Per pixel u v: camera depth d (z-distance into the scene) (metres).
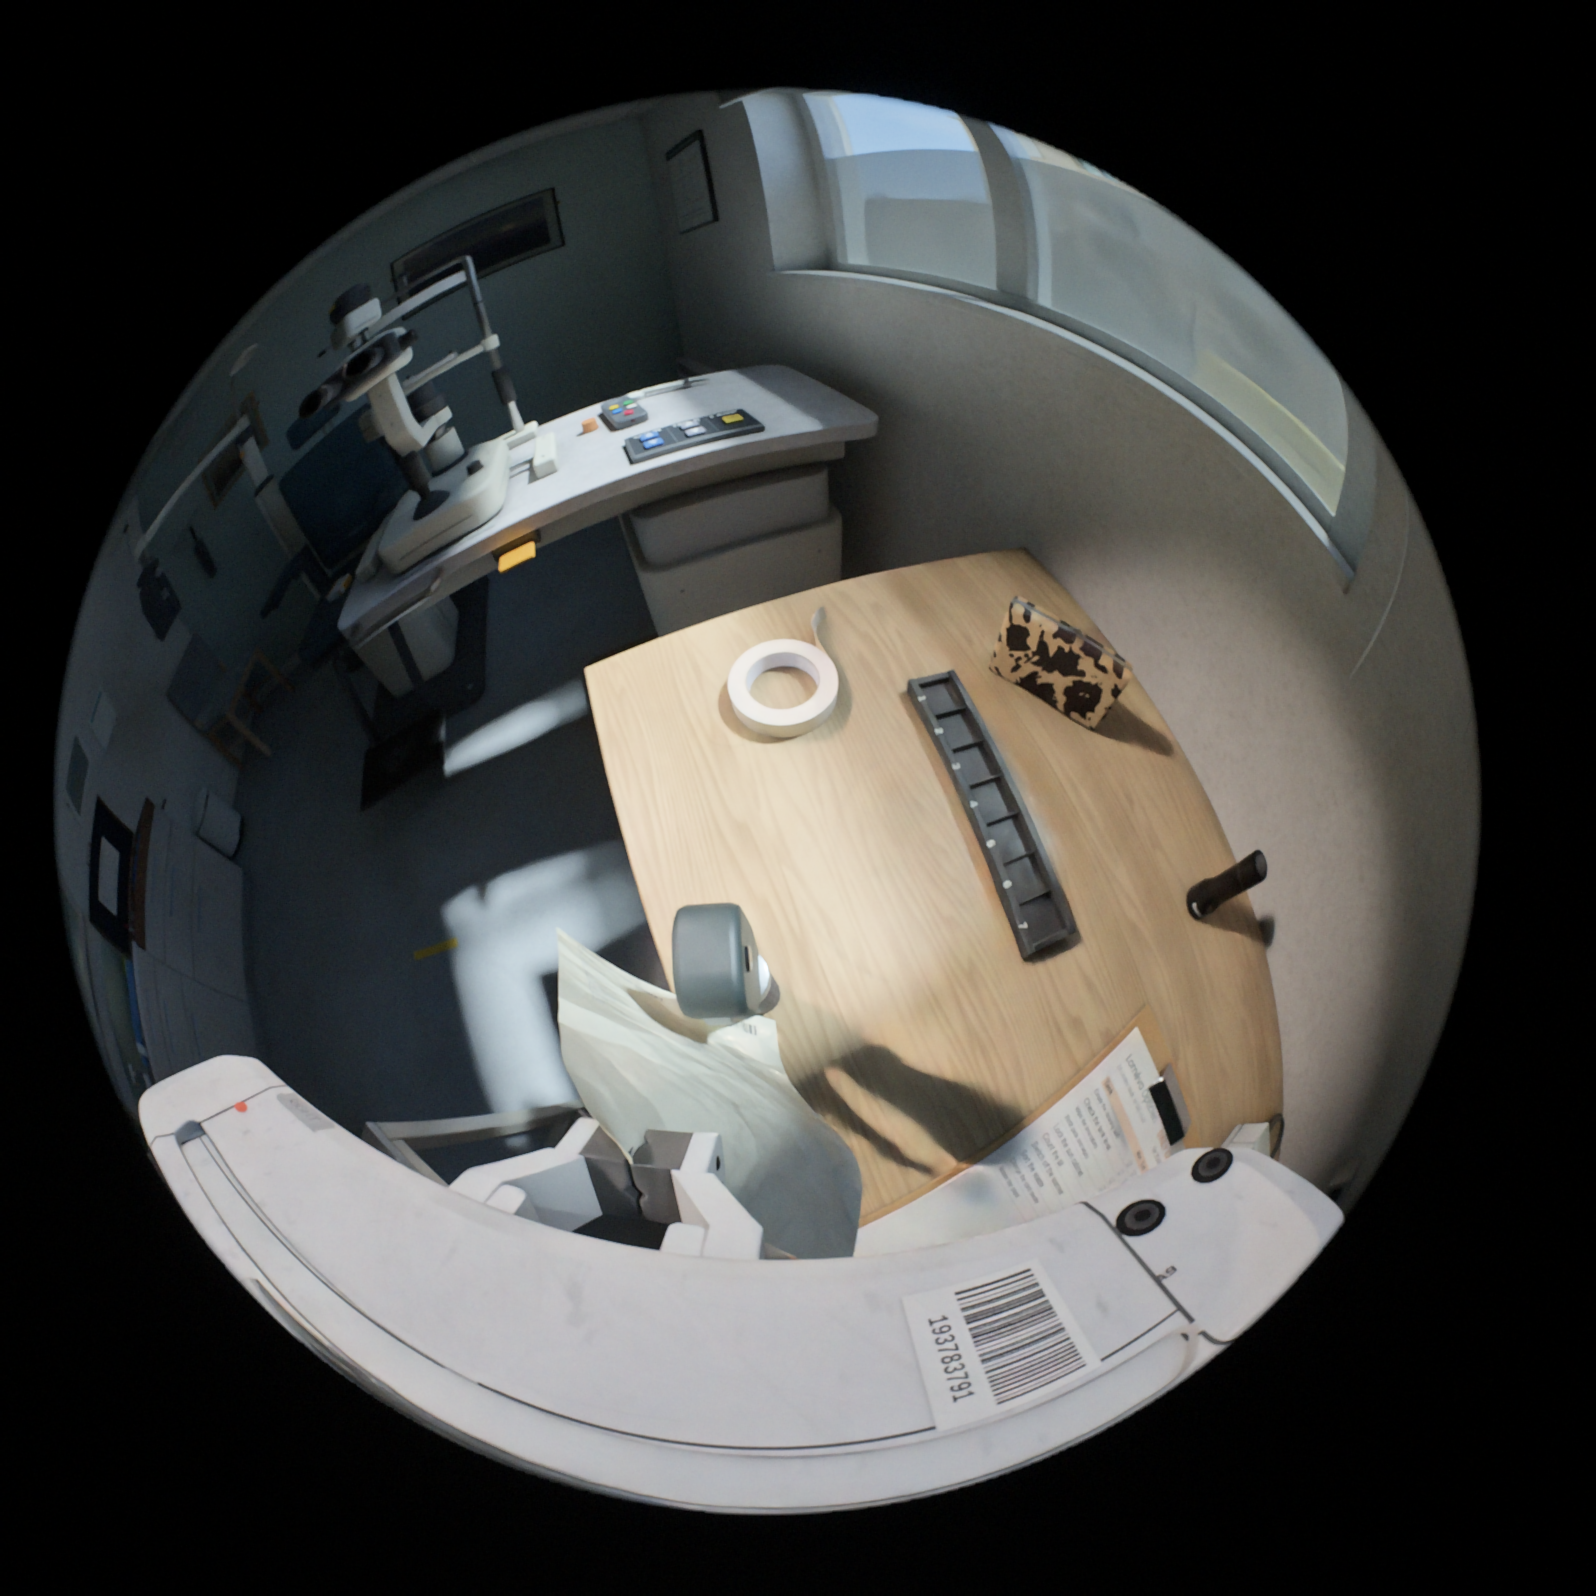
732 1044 0.271
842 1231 0.134
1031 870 0.365
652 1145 0.080
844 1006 0.343
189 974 0.574
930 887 0.374
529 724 1.391
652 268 1.003
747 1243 0.050
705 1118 0.112
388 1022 1.032
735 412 0.570
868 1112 0.308
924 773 0.413
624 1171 0.073
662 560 0.744
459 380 1.153
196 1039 0.445
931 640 0.471
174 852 0.662
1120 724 0.419
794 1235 0.114
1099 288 0.178
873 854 0.389
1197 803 0.375
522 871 1.202
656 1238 0.794
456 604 1.668
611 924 1.133
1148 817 0.377
